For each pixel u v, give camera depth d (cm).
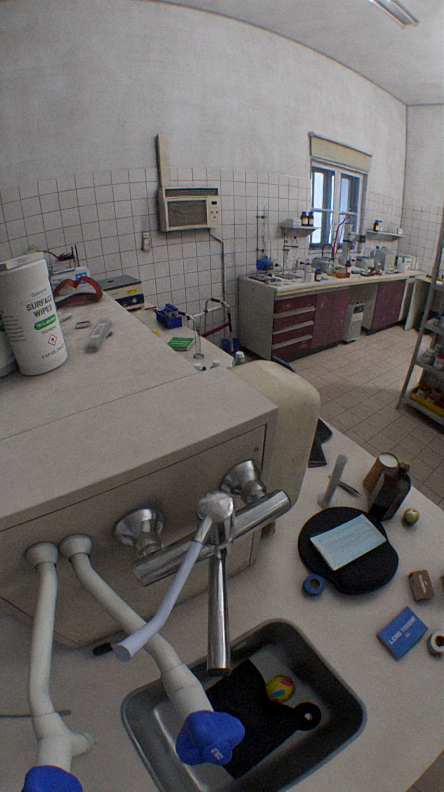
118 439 33.6
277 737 39.0
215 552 31.7
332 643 46.1
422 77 186.3
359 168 305.3
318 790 21.8
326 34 154.9
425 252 387.4
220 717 14.4
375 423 237.4
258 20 146.1
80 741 14.6
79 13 99.4
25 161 158.2
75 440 33.6
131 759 28.4
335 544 62.1
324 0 102.5
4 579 27.9
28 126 143.6
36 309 42.3
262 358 340.7
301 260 335.1
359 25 126.9
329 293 303.8
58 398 41.3
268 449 41.1
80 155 176.6
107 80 148.6
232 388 41.5
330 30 146.4
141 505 33.6
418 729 26.9
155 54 148.6
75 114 155.2
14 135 142.2
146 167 207.1
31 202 177.4
